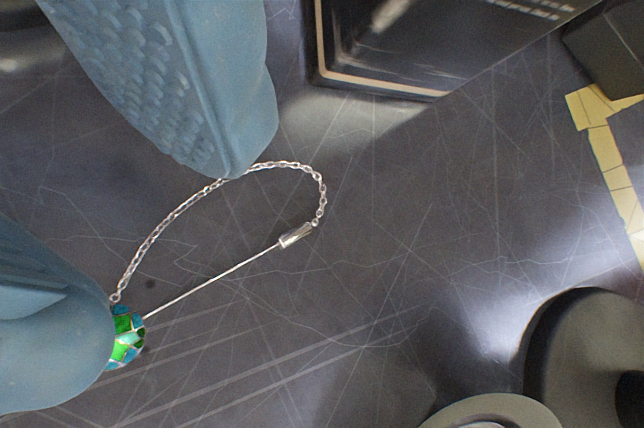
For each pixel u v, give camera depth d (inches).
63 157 5.19
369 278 6.79
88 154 5.31
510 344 7.87
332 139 6.84
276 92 6.52
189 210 5.73
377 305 6.79
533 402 6.07
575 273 8.89
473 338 7.53
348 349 6.46
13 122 5.04
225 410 5.59
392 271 7.00
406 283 7.08
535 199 8.69
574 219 9.11
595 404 7.82
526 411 5.99
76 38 3.09
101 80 3.44
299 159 6.54
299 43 6.81
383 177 7.17
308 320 6.25
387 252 7.01
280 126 6.47
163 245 5.53
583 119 9.65
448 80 6.89
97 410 5.00
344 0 5.89
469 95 8.28
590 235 9.25
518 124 8.77
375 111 7.28
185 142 3.42
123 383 5.15
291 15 6.81
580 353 7.97
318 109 6.80
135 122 3.84
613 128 10.10
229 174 3.68
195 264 5.67
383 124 7.32
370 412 6.48
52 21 3.15
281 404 5.92
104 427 5.01
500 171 8.38
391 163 7.28
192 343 5.53
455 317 7.42
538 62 9.28
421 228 7.37
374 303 6.77
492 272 7.93
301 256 6.33
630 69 9.27
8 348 2.49
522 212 8.48
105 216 5.29
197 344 5.55
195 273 5.65
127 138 5.52
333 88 6.89
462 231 7.76
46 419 4.80
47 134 5.16
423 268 7.28
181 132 3.38
